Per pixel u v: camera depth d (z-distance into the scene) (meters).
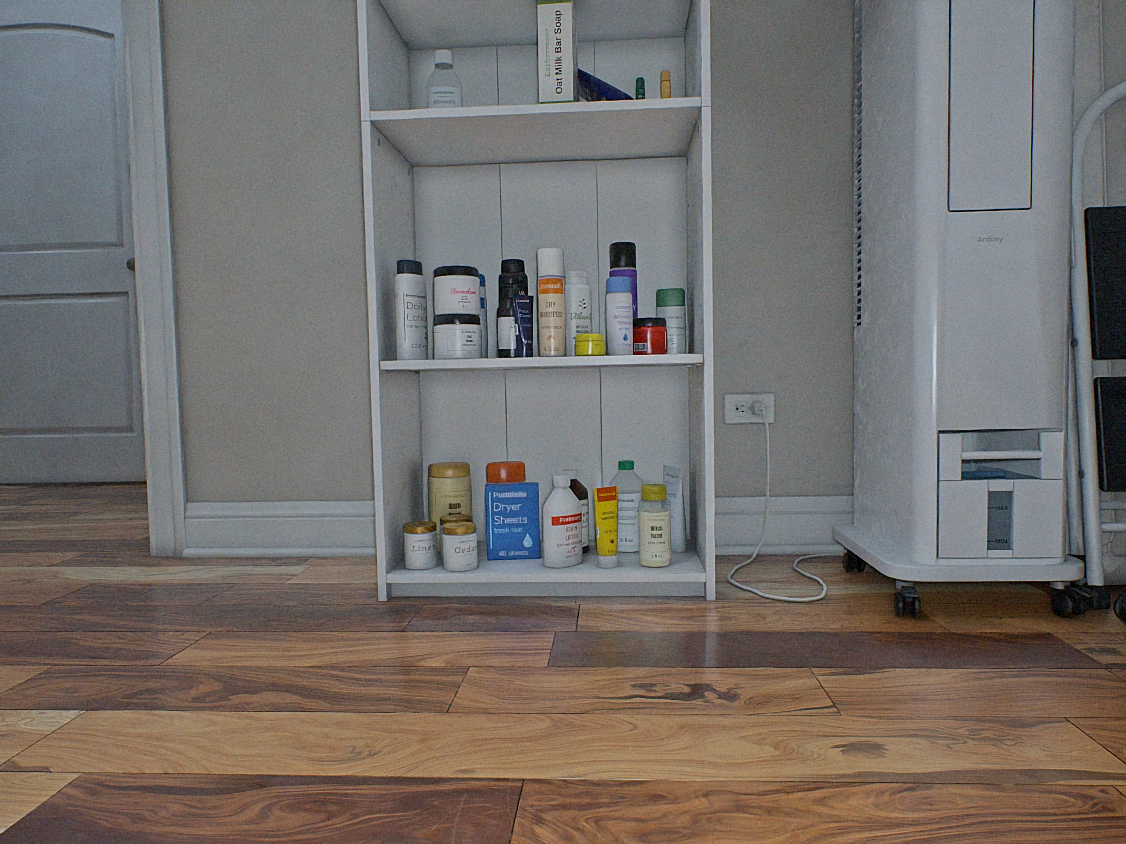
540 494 1.680
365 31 1.351
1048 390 1.210
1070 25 1.185
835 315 1.709
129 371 3.210
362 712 0.937
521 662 1.091
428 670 1.068
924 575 1.231
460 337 1.392
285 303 1.786
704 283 1.340
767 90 1.689
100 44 3.125
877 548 1.364
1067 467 1.340
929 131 1.204
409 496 1.579
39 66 3.146
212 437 1.817
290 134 1.762
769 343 1.722
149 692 1.010
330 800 0.738
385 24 1.466
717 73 1.694
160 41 1.755
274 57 1.753
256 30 1.752
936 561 1.237
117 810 0.729
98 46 3.126
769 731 0.863
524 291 1.543
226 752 0.840
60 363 3.218
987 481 1.225
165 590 1.520
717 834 0.671
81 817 0.718
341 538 1.798
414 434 1.627
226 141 1.772
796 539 1.731
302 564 1.717
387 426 1.435
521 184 1.642
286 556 1.792
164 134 1.765
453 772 0.787
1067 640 1.134
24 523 2.326
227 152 1.774
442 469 1.574
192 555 1.807
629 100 1.331
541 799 0.733
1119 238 1.303
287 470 1.810
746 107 1.694
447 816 0.707
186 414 1.818
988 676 1.006
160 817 0.715
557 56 1.363
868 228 1.456
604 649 1.136
